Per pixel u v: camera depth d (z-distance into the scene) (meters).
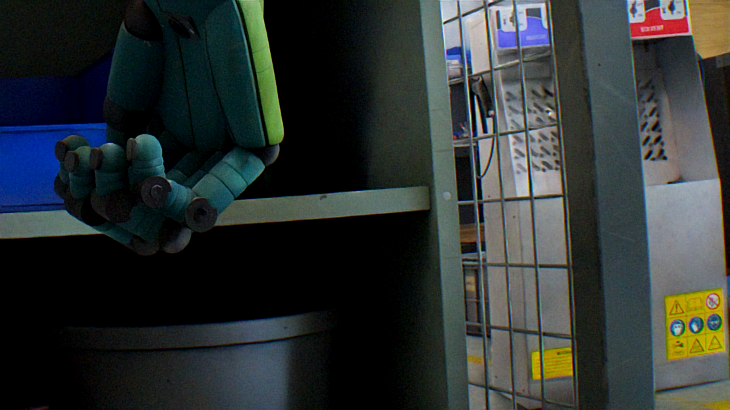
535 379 2.433
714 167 2.512
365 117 1.076
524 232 2.482
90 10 1.450
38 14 1.439
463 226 8.939
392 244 1.017
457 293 0.918
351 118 1.111
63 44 1.438
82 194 0.512
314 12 1.208
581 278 0.790
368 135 1.069
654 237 2.471
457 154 6.060
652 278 2.458
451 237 0.925
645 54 2.845
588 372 0.777
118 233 0.522
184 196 0.497
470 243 6.279
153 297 1.406
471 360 3.288
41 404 0.961
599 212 0.774
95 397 0.980
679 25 2.621
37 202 0.931
